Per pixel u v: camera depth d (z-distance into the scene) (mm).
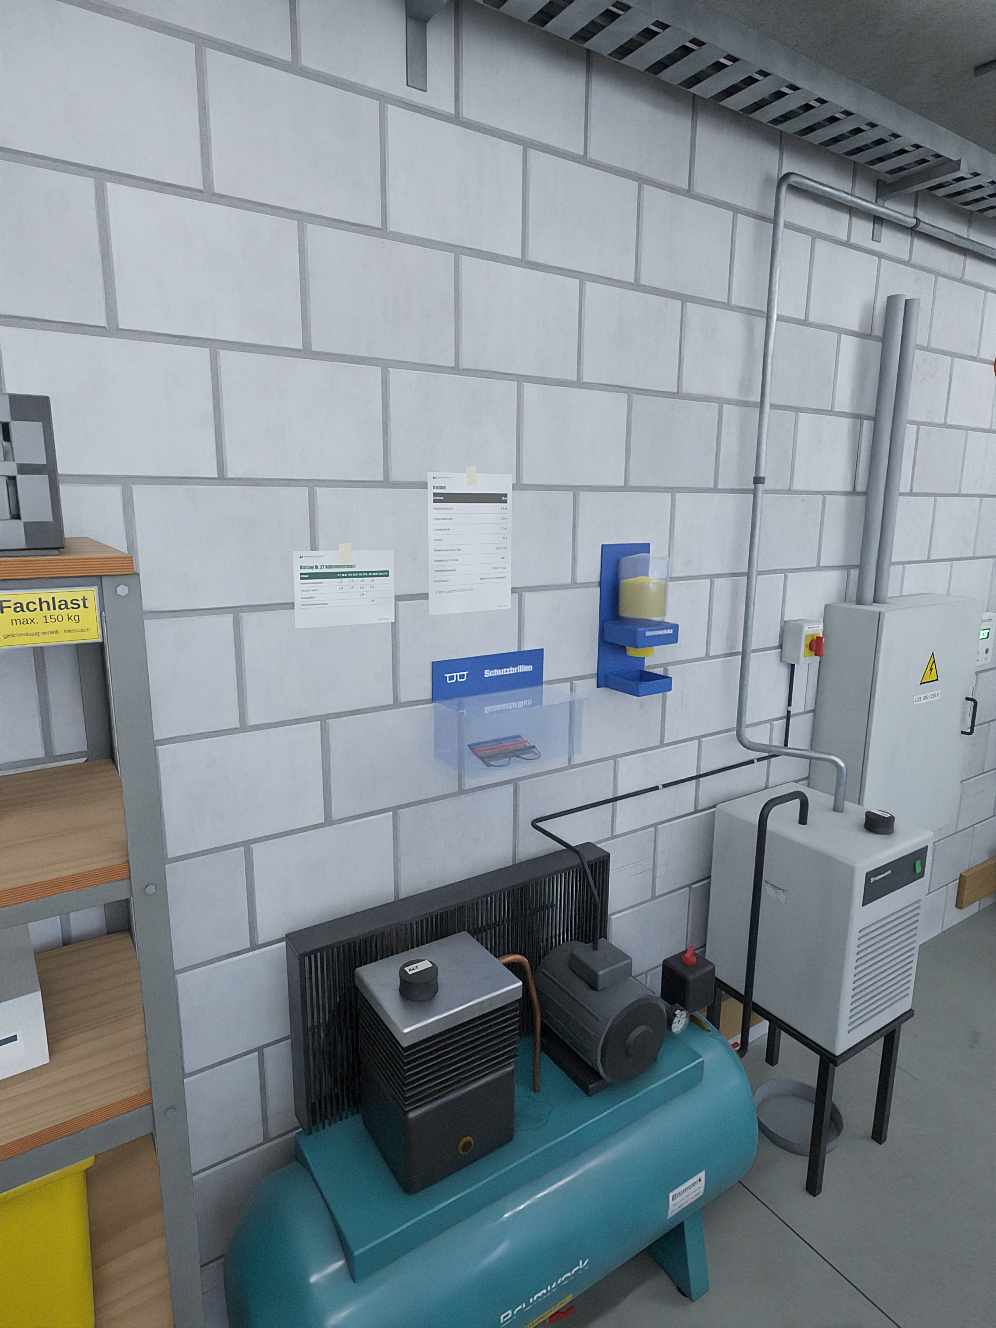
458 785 1758
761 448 2045
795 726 2432
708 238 1878
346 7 1330
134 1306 1113
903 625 2310
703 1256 1775
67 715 1283
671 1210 1631
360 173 1392
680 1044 1770
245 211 1299
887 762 2399
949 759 2623
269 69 1281
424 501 1578
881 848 1905
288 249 1347
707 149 1827
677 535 1996
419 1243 1348
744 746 2209
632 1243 1578
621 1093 1623
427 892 1651
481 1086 1420
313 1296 1263
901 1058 2547
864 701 2325
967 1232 1941
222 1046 1541
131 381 1249
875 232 2216
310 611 1483
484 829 1814
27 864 921
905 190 2140
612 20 1454
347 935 1487
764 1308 1755
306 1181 1426
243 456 1366
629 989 1630
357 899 1655
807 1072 2481
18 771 1257
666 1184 1616
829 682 2418
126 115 1183
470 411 1601
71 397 1207
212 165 1260
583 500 1806
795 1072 2481
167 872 1420
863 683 2322
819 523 2319
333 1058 1508
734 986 2187
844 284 2189
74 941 1351
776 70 1618
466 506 1633
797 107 1768
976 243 2427
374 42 1366
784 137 1961
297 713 1506
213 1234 1604
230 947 1514
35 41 1107
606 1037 1569
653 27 1684
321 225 1377
